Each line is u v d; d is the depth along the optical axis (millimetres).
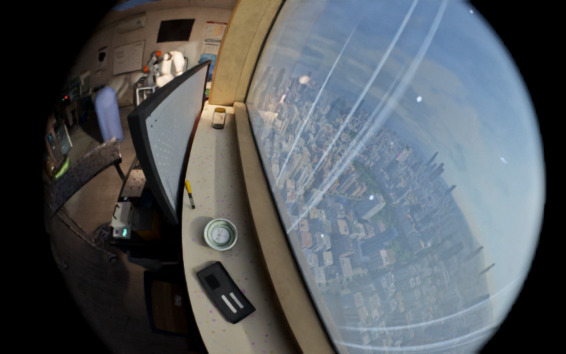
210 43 1927
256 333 216
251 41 609
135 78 1446
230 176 522
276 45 472
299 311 259
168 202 265
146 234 341
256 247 388
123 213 327
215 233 356
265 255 336
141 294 510
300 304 273
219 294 255
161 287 413
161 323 267
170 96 239
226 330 195
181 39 1475
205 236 325
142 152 148
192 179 440
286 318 238
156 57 1290
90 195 546
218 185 474
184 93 355
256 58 720
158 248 395
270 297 301
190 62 2070
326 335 221
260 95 619
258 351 177
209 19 1404
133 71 1241
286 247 373
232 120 802
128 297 388
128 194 420
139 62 1217
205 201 413
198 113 767
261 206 433
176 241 449
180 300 426
